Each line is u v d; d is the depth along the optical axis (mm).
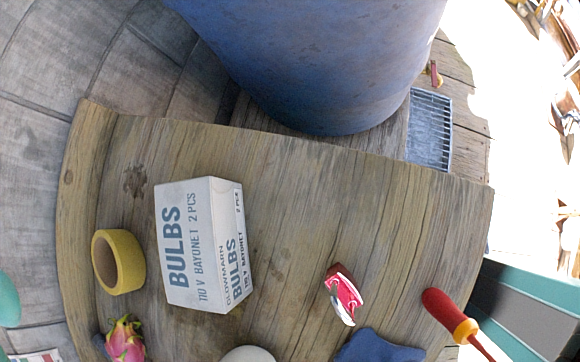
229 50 299
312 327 197
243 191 237
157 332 244
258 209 230
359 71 293
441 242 177
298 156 228
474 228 167
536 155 702
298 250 214
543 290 151
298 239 216
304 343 196
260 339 208
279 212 224
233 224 203
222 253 174
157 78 443
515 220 729
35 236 195
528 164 727
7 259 112
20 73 114
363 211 204
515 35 760
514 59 782
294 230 218
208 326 226
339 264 194
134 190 283
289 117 526
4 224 120
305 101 406
